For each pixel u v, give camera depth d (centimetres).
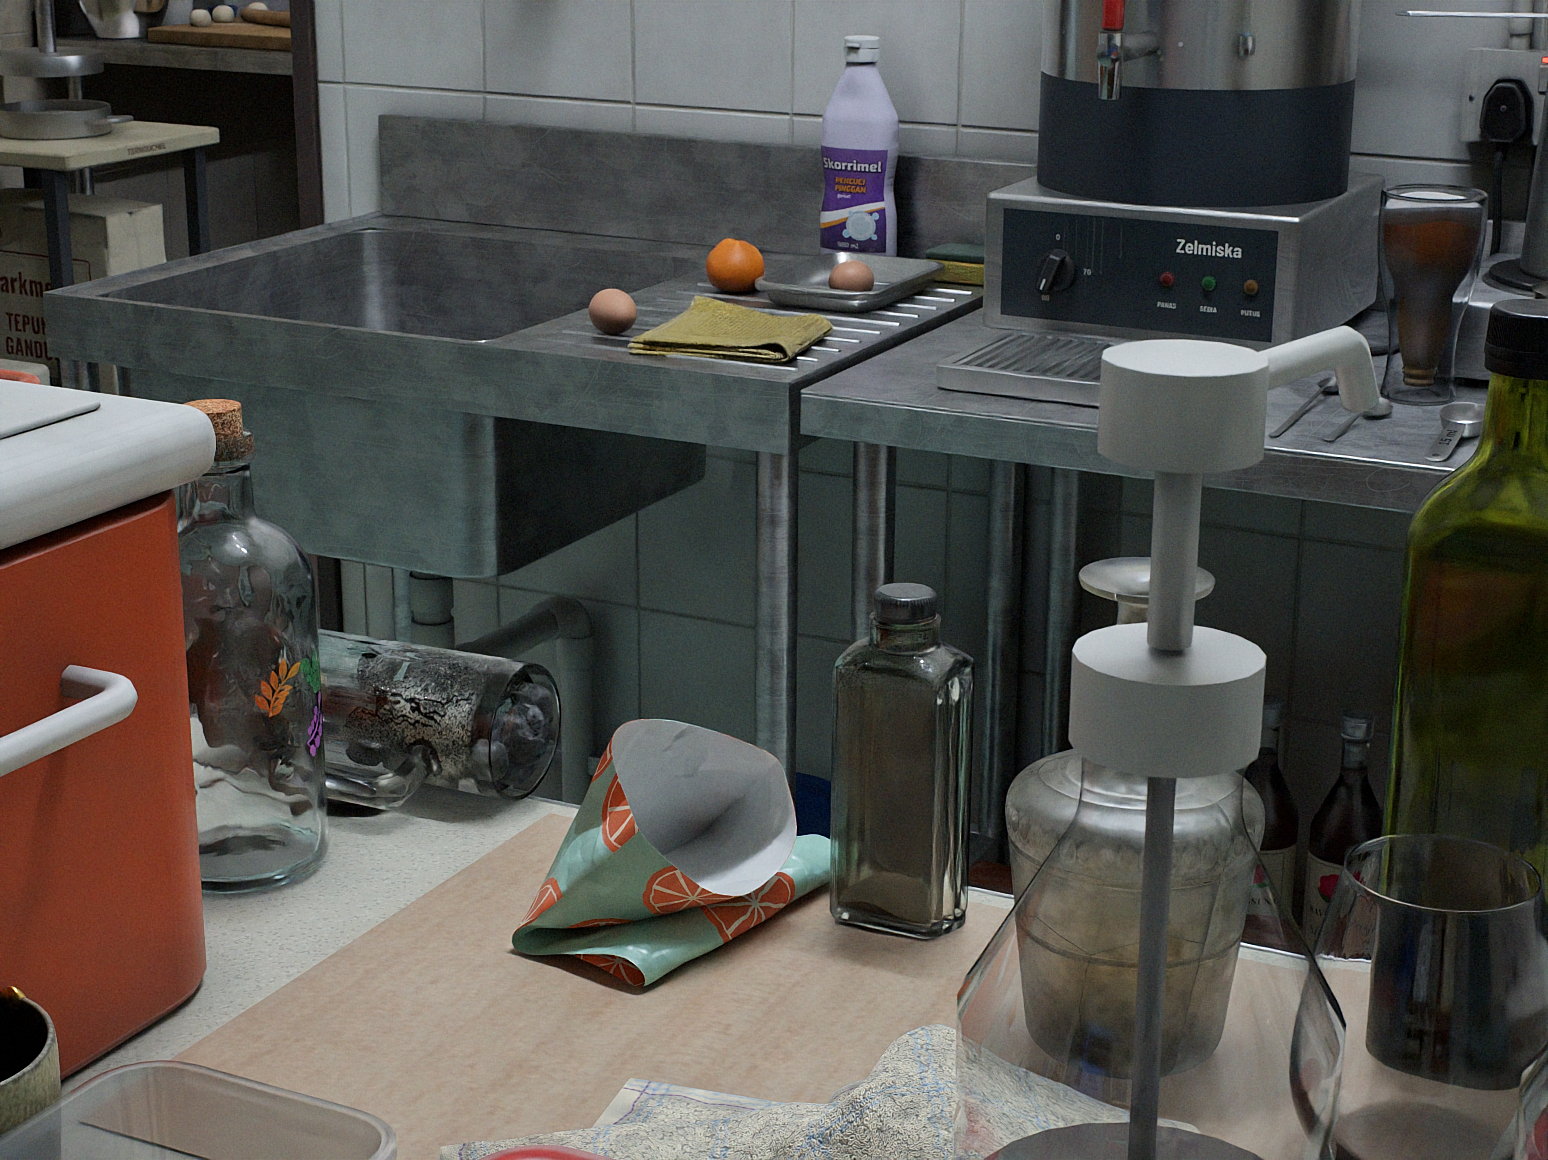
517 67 295.1
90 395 96.0
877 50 268.3
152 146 464.0
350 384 242.6
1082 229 233.1
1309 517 266.3
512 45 294.6
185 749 96.9
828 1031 97.0
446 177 301.4
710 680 305.6
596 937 102.2
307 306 290.5
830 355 234.1
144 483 91.9
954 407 215.1
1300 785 274.8
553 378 232.0
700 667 305.7
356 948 103.6
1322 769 273.1
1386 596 264.9
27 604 87.5
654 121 288.9
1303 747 273.5
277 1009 98.4
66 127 462.1
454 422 242.6
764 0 278.8
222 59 489.4
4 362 430.7
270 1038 96.1
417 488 246.7
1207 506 271.1
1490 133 241.7
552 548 255.5
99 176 532.6
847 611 294.5
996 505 277.6
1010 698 284.1
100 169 532.6
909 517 287.6
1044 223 234.6
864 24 274.3
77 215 464.5
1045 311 236.8
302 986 100.3
